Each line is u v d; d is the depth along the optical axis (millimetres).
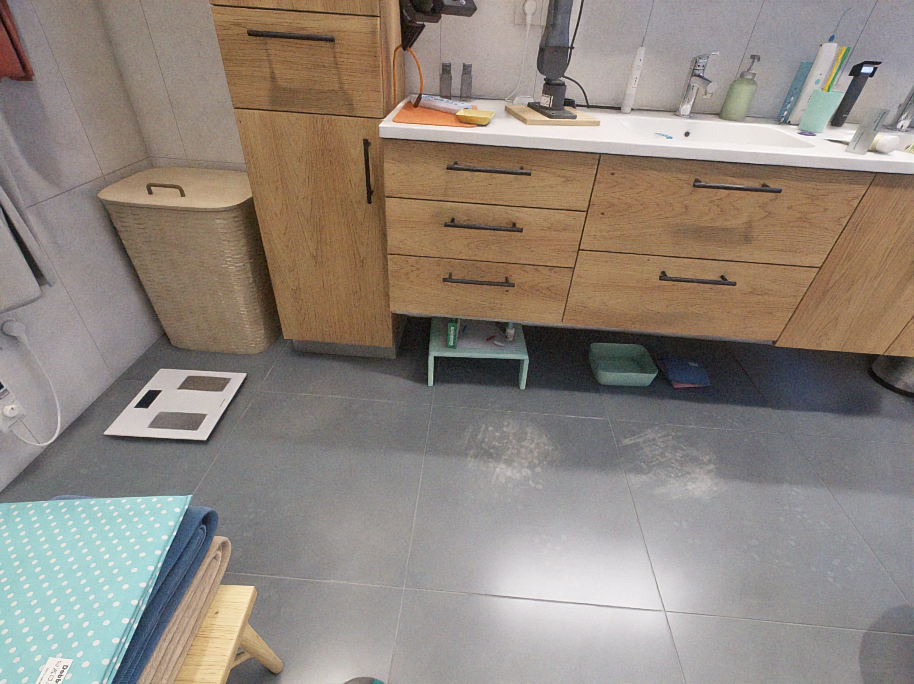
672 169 1063
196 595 680
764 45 1306
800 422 1544
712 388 1664
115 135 1450
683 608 1031
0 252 1006
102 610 515
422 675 901
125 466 1258
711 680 921
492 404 1534
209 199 1353
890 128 1343
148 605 582
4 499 1160
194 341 1655
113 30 1385
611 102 1415
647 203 1114
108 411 1418
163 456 1292
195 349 1682
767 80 1356
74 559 559
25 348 1210
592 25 1302
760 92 1375
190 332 1631
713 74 1355
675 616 1016
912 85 1342
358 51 1071
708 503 1261
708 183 1039
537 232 1176
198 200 1342
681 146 1023
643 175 1075
